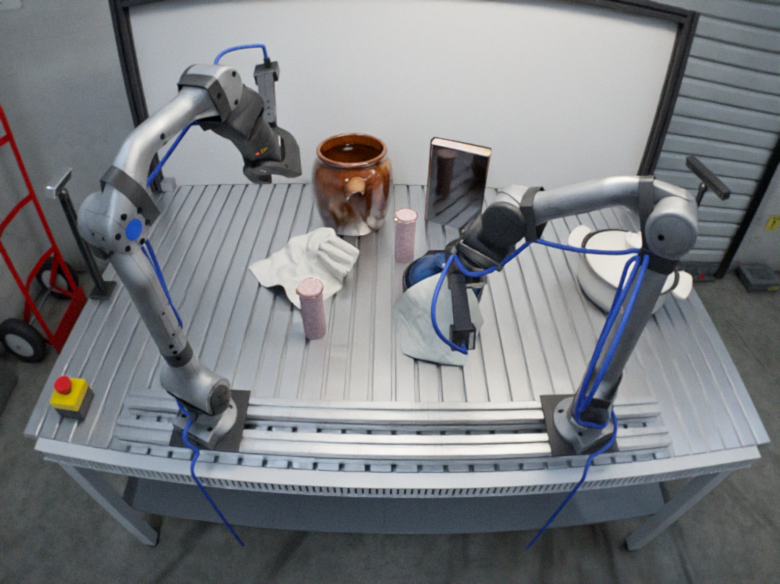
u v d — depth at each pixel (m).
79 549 1.296
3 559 1.233
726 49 1.527
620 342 0.683
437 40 1.219
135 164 0.510
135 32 1.169
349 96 1.334
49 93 1.649
